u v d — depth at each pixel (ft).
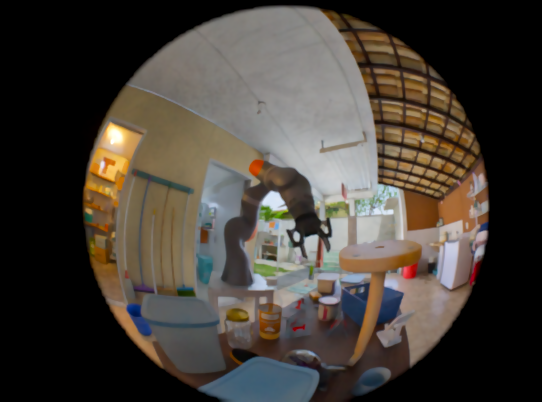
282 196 1.727
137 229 2.637
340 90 3.604
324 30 0.993
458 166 2.721
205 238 9.659
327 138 6.717
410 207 9.694
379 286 0.579
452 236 4.482
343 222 18.218
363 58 1.989
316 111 4.966
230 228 2.690
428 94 1.458
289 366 0.394
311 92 3.970
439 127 2.457
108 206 3.264
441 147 3.386
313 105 4.645
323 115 5.144
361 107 3.850
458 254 2.355
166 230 3.713
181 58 1.283
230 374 0.243
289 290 8.757
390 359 0.295
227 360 0.520
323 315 1.429
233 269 2.548
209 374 0.256
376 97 3.517
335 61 2.334
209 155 5.475
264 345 0.868
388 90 2.928
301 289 9.016
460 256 2.178
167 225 3.774
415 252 0.387
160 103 2.741
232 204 7.985
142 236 2.790
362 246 0.790
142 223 2.855
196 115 4.593
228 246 2.667
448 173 4.160
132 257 2.224
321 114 5.102
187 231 4.487
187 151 4.509
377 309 0.551
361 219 16.861
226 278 2.505
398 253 0.441
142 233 2.808
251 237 3.034
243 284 2.469
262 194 2.835
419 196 9.170
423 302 3.029
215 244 8.231
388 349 0.455
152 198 3.282
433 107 1.786
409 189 9.843
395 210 13.191
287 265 18.879
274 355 0.717
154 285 2.502
